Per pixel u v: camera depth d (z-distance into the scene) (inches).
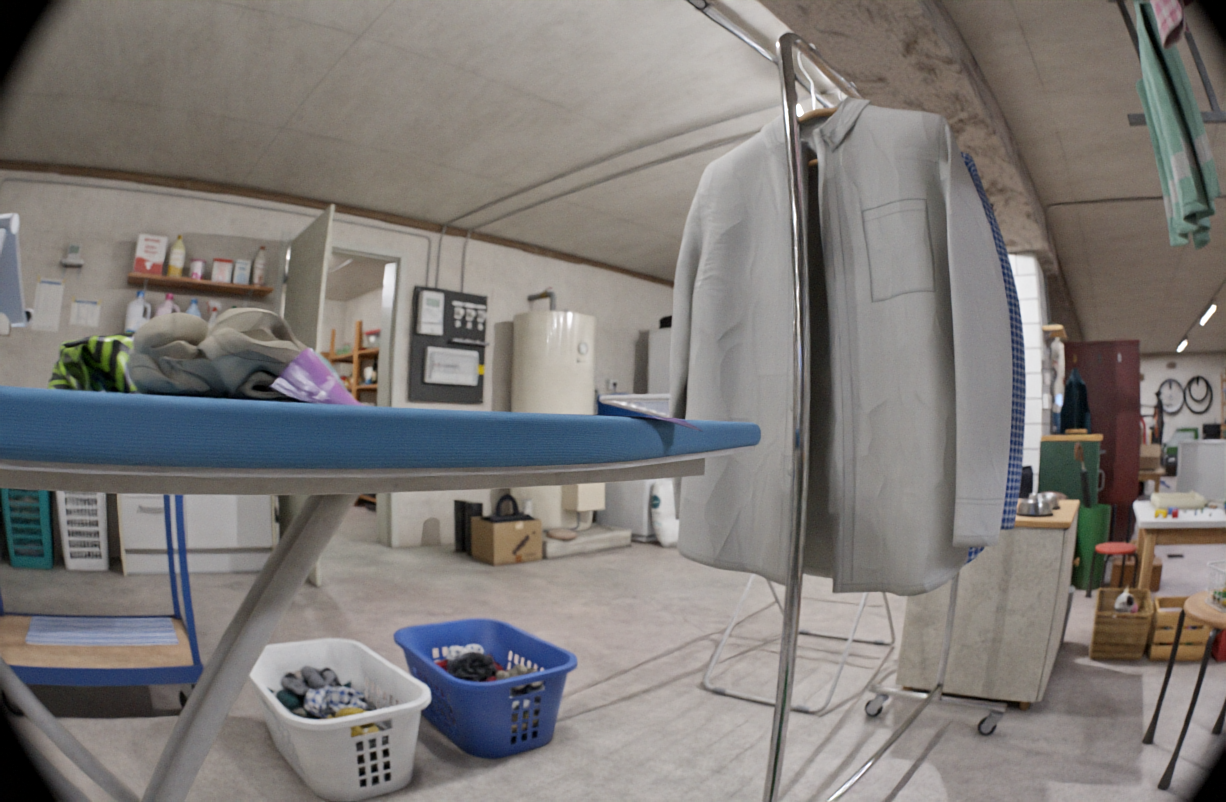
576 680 82.37
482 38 82.32
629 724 68.62
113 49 61.06
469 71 92.11
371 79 91.24
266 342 14.70
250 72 81.32
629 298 233.73
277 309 141.82
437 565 148.70
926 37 57.66
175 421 8.44
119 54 63.10
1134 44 46.98
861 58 65.12
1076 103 79.10
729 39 82.28
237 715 56.17
